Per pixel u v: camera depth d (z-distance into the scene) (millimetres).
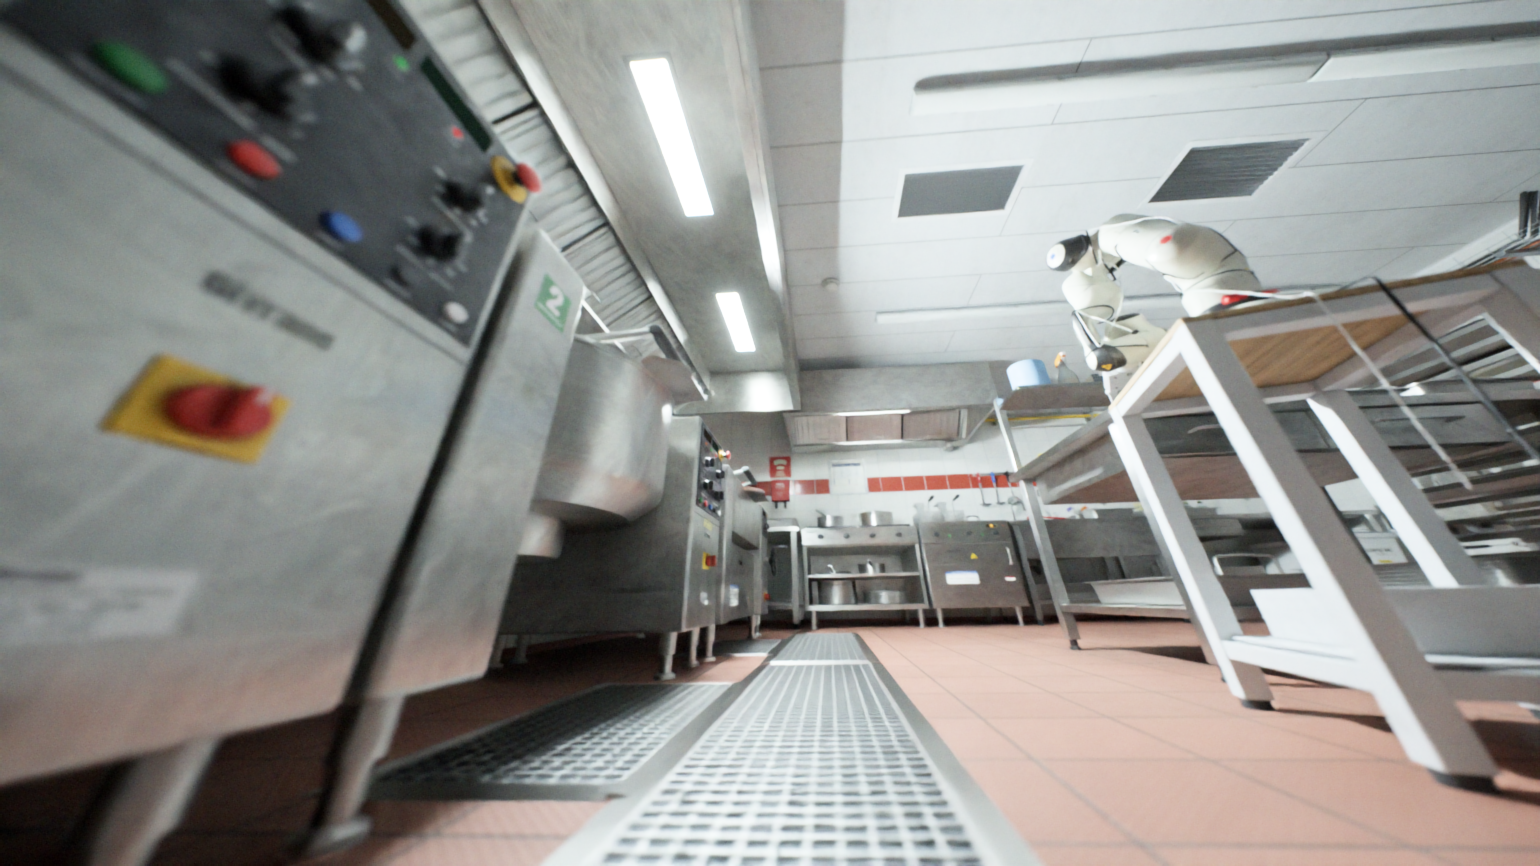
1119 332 1142
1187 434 1200
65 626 224
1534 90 1724
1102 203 2185
